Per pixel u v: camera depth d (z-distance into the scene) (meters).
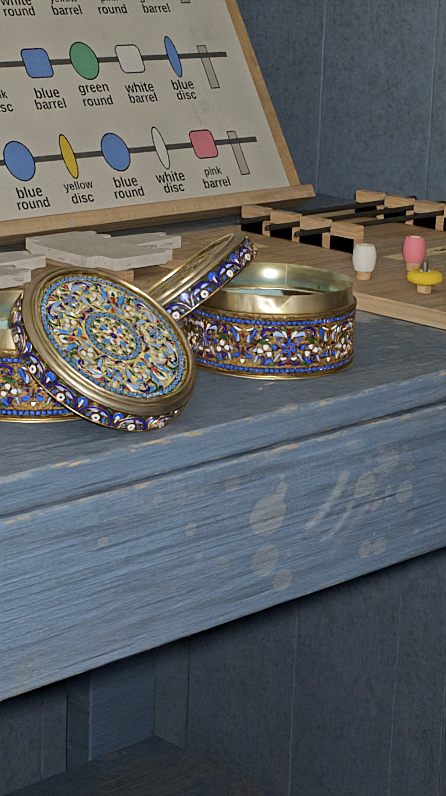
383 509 1.017
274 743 1.934
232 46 1.561
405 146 1.676
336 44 1.715
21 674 0.848
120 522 0.873
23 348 0.880
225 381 0.994
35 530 0.835
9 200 1.352
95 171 1.416
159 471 0.888
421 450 1.030
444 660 1.745
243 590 0.947
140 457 0.876
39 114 1.397
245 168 1.525
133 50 1.483
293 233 1.340
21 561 0.833
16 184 1.361
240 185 1.515
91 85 1.441
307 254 1.296
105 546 0.869
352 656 1.831
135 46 1.486
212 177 1.497
